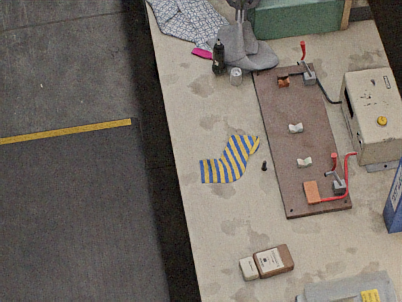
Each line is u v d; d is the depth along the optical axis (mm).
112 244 3495
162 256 3486
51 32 3962
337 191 2559
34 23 3985
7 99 3808
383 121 2540
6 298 3396
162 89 2752
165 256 3486
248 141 2659
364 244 2520
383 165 2626
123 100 3801
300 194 2571
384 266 2489
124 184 3610
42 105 3793
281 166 2611
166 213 3568
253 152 2651
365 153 2566
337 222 2551
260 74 2752
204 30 2828
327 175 2597
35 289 3411
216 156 2648
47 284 3422
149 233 3519
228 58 2734
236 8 2664
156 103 3793
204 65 2789
